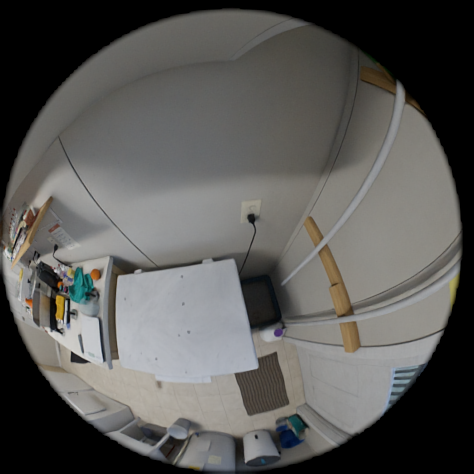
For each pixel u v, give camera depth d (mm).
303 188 484
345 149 281
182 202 446
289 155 359
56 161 133
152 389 733
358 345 265
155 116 204
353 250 352
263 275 1307
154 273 576
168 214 476
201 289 542
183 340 432
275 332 871
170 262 782
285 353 994
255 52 100
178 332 448
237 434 433
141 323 453
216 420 575
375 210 243
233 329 458
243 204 506
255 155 350
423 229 92
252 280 1329
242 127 276
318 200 496
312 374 669
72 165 185
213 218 545
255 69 143
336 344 401
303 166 397
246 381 858
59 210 260
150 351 393
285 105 225
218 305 508
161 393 724
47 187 160
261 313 1187
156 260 733
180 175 361
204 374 360
